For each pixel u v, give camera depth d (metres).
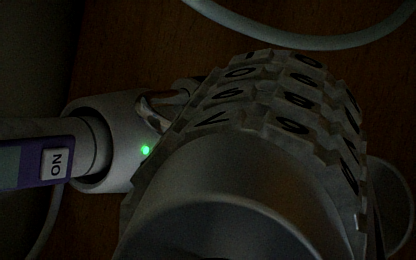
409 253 0.450
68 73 0.624
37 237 0.654
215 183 0.074
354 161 0.094
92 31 0.580
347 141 0.096
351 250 0.085
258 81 0.102
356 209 0.085
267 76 0.105
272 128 0.084
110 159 0.515
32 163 0.466
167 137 0.088
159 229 0.073
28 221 0.642
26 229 0.643
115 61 0.568
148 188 0.082
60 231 0.613
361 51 0.459
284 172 0.079
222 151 0.080
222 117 0.086
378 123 0.456
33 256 0.595
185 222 0.073
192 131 0.085
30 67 0.597
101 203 0.586
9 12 0.570
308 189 0.080
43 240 0.600
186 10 0.529
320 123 0.094
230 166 0.077
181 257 0.074
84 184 0.523
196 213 0.072
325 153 0.087
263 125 0.084
